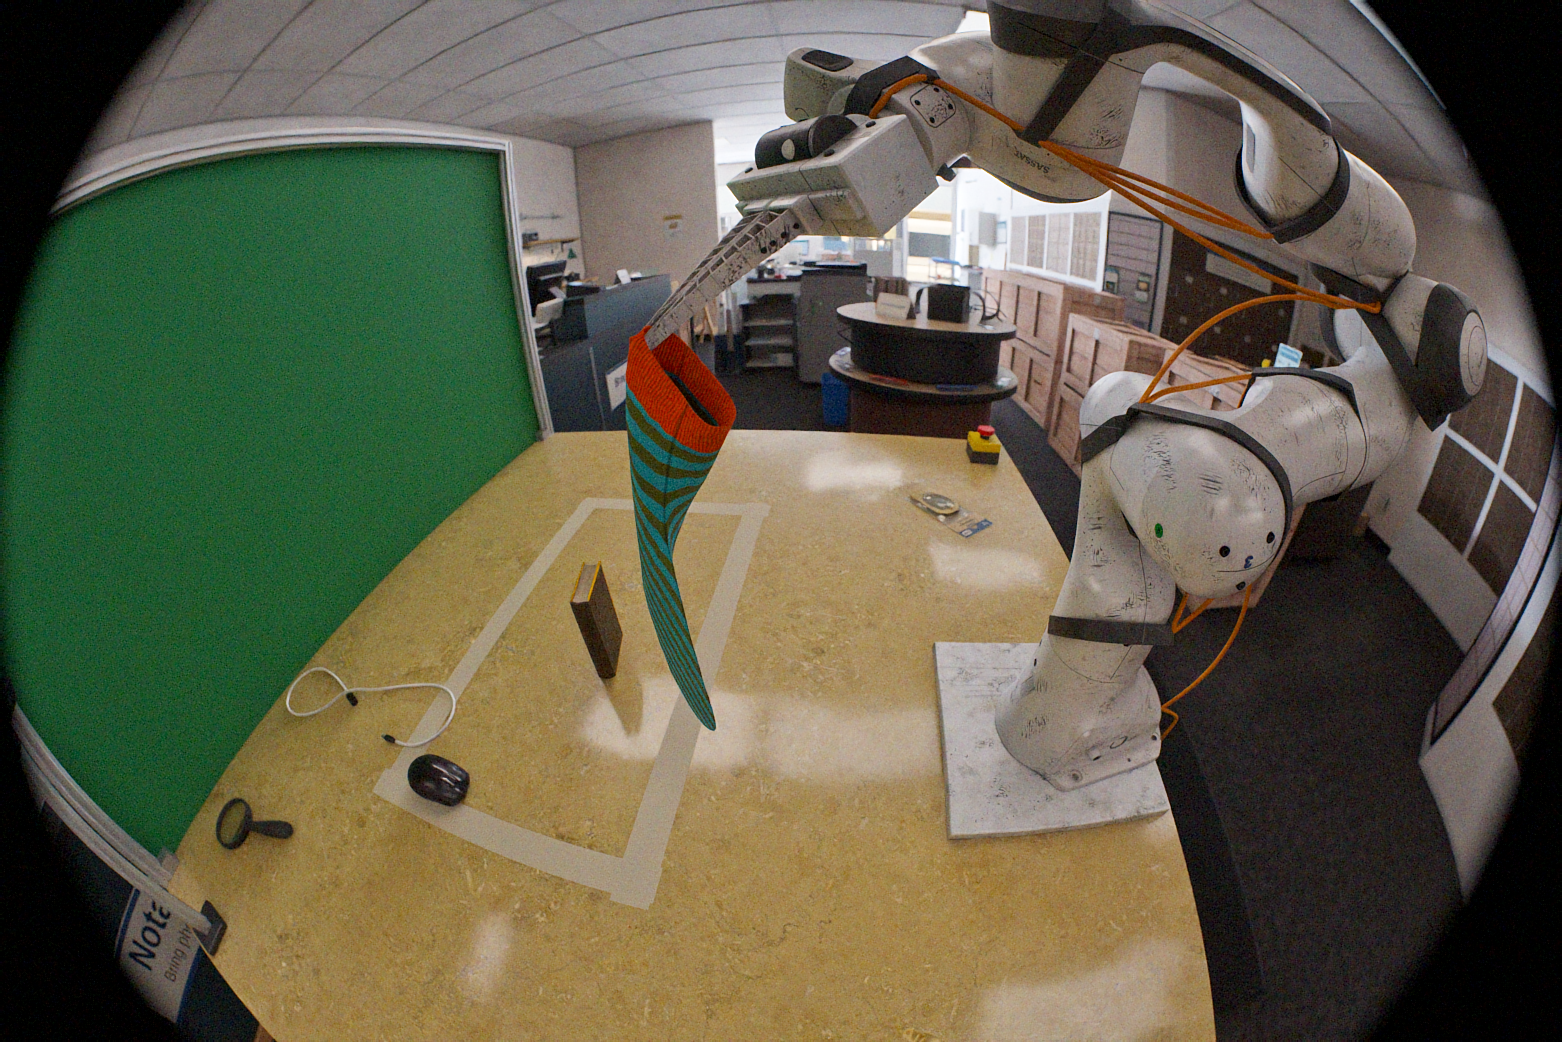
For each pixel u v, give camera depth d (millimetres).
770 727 531
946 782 442
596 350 1987
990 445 1048
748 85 3373
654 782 469
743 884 372
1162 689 1327
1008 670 554
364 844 343
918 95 205
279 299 449
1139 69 130
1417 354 119
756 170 249
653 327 238
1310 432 199
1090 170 196
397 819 383
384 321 701
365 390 688
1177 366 1678
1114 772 398
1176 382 1722
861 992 276
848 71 212
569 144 4600
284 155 346
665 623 327
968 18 1750
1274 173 144
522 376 1209
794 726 531
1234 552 195
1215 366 1668
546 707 550
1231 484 193
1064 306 2807
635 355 241
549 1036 224
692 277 251
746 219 253
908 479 1019
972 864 368
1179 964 214
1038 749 424
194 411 334
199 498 359
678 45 2332
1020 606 674
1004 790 418
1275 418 209
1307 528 1597
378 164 553
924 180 215
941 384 1454
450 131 2772
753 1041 241
